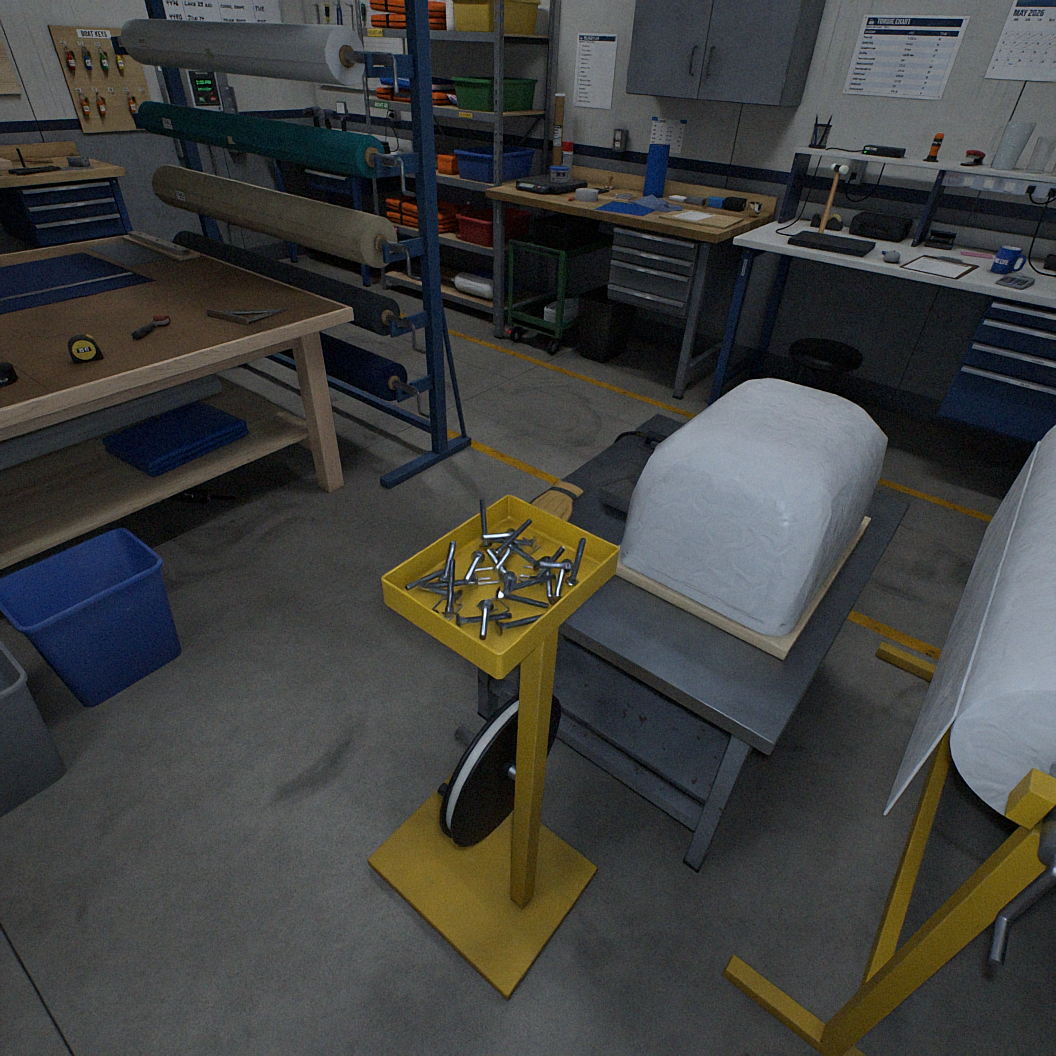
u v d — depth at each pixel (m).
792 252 2.912
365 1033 1.284
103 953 1.378
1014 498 1.426
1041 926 1.491
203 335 2.108
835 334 3.644
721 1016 1.329
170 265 2.715
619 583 1.462
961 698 0.901
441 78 4.256
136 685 1.942
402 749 1.800
